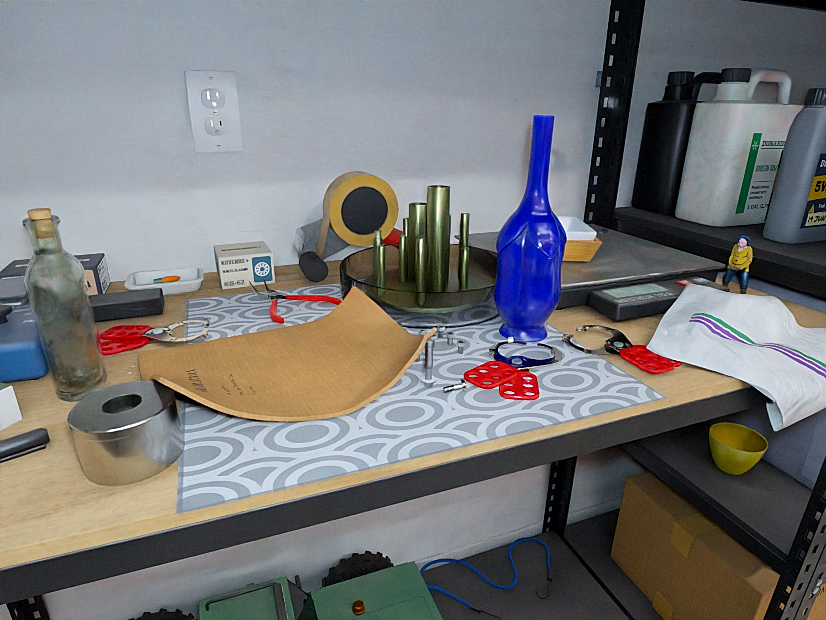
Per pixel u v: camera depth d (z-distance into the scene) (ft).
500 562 4.373
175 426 1.309
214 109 2.559
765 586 3.154
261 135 2.769
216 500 1.189
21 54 2.289
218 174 2.760
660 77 3.545
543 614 3.918
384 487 1.355
